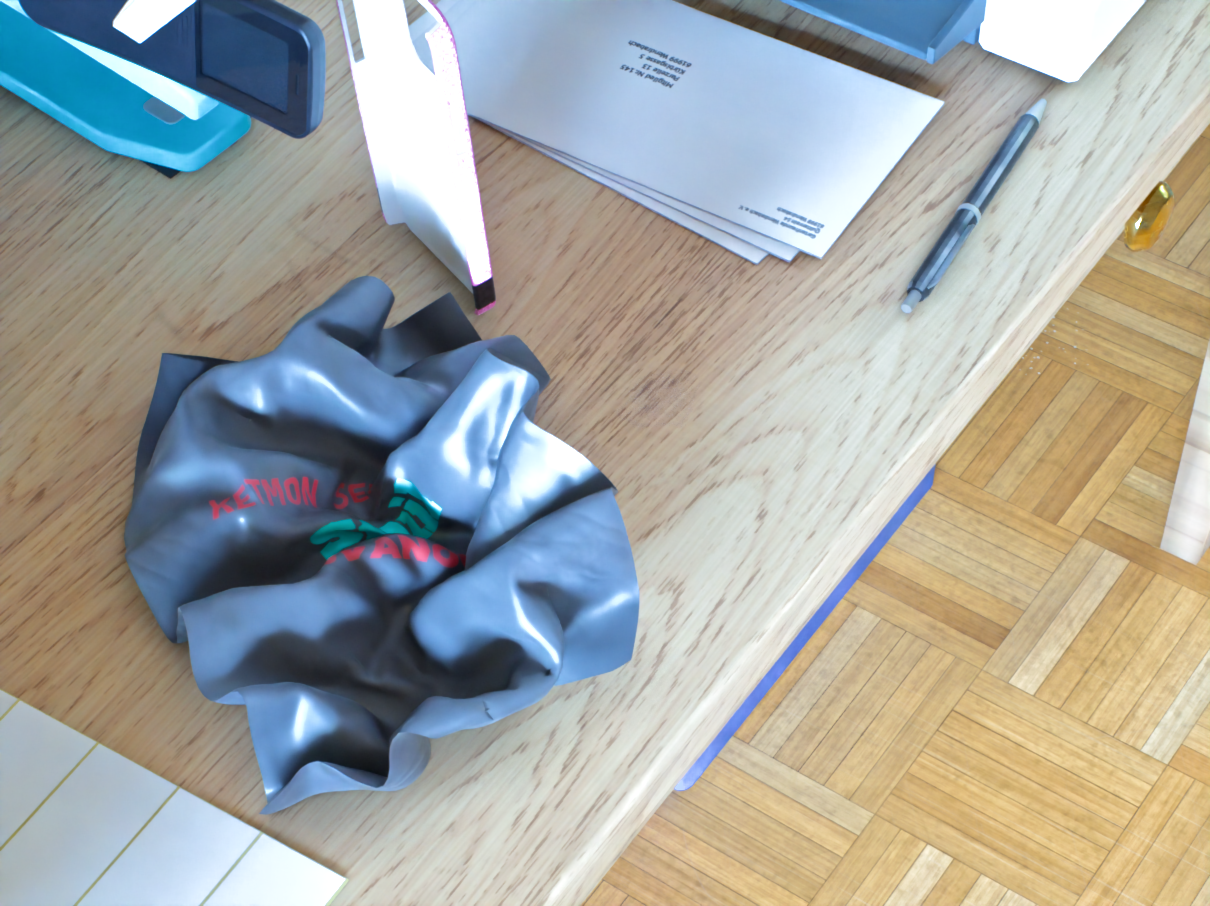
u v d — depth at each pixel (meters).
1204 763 1.615
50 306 0.894
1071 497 1.765
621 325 0.877
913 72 0.959
